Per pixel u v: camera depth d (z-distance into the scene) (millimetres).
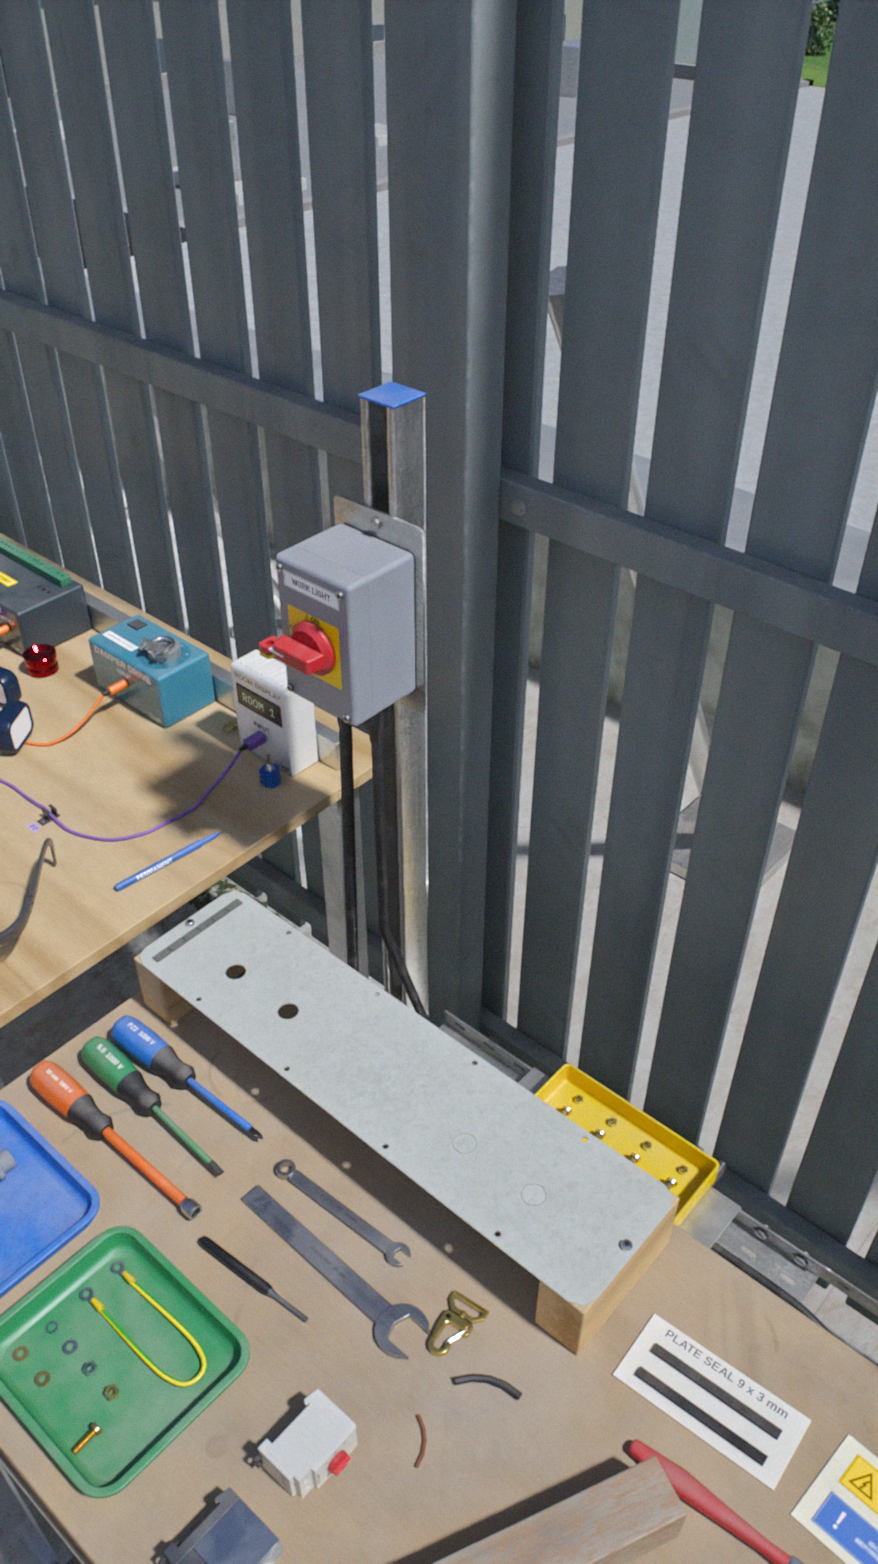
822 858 1301
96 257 1657
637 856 1502
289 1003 1136
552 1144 1014
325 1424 871
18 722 1479
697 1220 1334
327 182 1309
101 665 1563
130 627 1574
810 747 2616
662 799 1423
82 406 1866
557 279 1287
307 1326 962
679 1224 1322
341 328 1404
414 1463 880
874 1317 1627
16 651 1667
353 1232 1027
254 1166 1078
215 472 1712
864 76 898
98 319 1725
